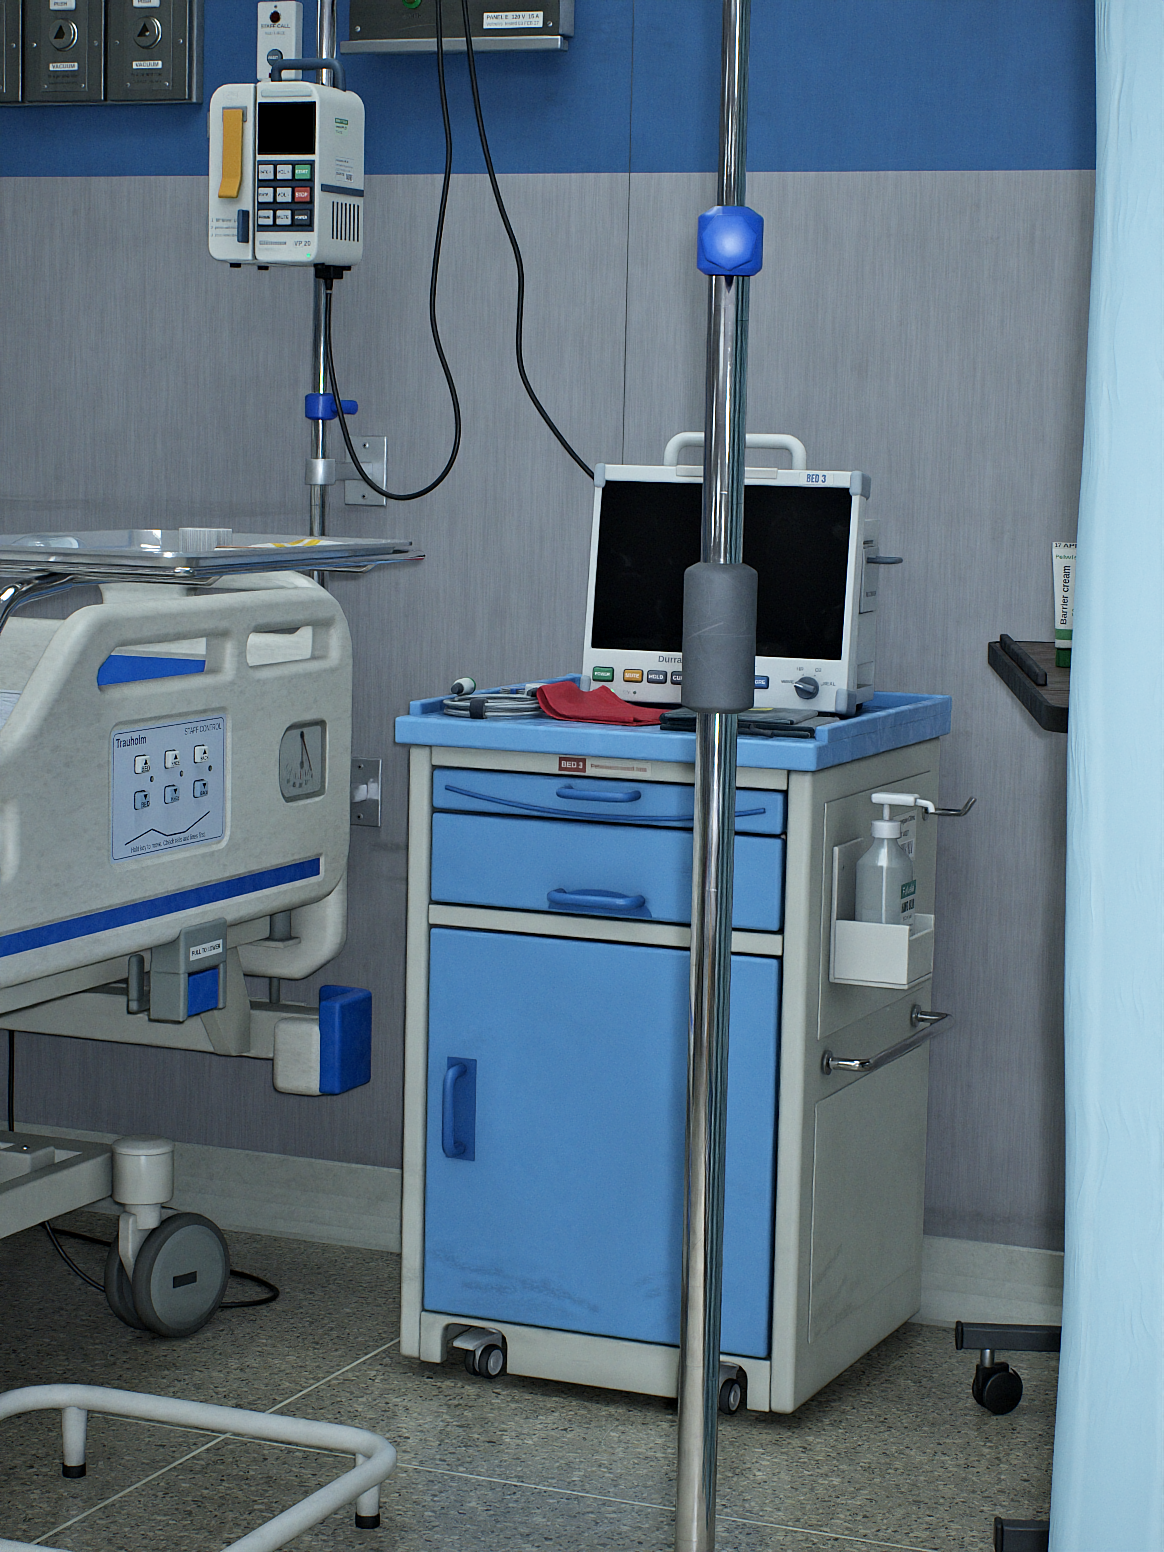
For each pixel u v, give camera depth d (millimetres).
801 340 4043
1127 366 1652
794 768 3511
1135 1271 1695
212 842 3640
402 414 4266
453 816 3692
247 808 3702
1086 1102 1712
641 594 3845
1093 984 1705
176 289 4381
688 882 3586
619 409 4147
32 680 3331
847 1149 3711
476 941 3694
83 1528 3252
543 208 4162
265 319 4332
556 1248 3690
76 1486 3377
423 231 4231
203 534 3231
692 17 4061
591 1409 3675
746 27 1934
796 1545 3251
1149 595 1658
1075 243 3898
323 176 3975
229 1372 3783
